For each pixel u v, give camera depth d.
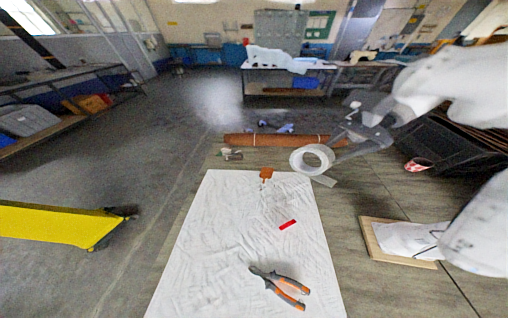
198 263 0.445
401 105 0.252
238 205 0.590
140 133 2.316
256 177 0.701
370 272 0.427
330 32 5.059
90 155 1.917
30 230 0.759
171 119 2.671
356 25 4.888
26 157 1.892
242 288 0.401
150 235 1.170
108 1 3.520
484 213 0.190
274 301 0.382
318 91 3.249
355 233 0.508
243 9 4.660
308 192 0.635
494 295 0.389
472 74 0.175
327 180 0.370
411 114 0.254
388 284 0.407
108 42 3.545
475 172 0.652
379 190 0.643
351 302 0.381
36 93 2.478
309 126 2.459
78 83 3.023
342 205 0.589
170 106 3.120
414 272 0.427
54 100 2.693
